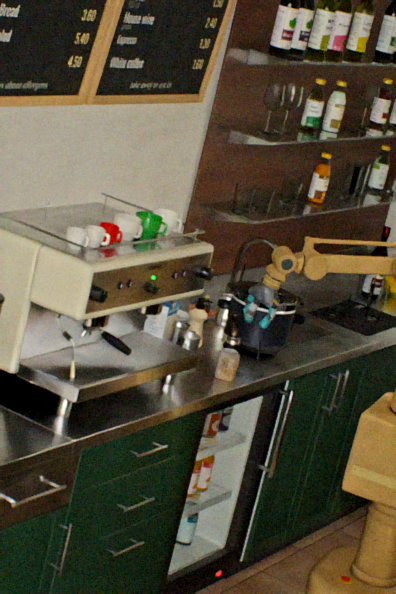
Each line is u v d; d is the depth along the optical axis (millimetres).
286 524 6139
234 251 6300
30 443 4391
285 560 6274
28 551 4549
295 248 6769
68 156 5143
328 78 6498
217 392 5179
